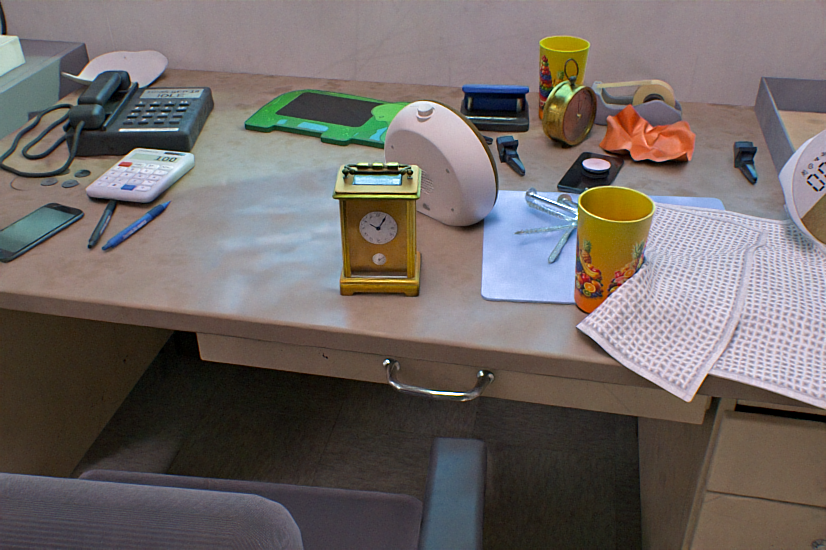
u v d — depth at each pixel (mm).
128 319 971
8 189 1202
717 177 1211
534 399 950
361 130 1342
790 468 918
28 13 1632
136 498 412
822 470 911
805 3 1338
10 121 1447
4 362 1342
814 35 1361
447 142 1020
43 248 1064
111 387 1681
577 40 1363
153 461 1755
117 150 1285
